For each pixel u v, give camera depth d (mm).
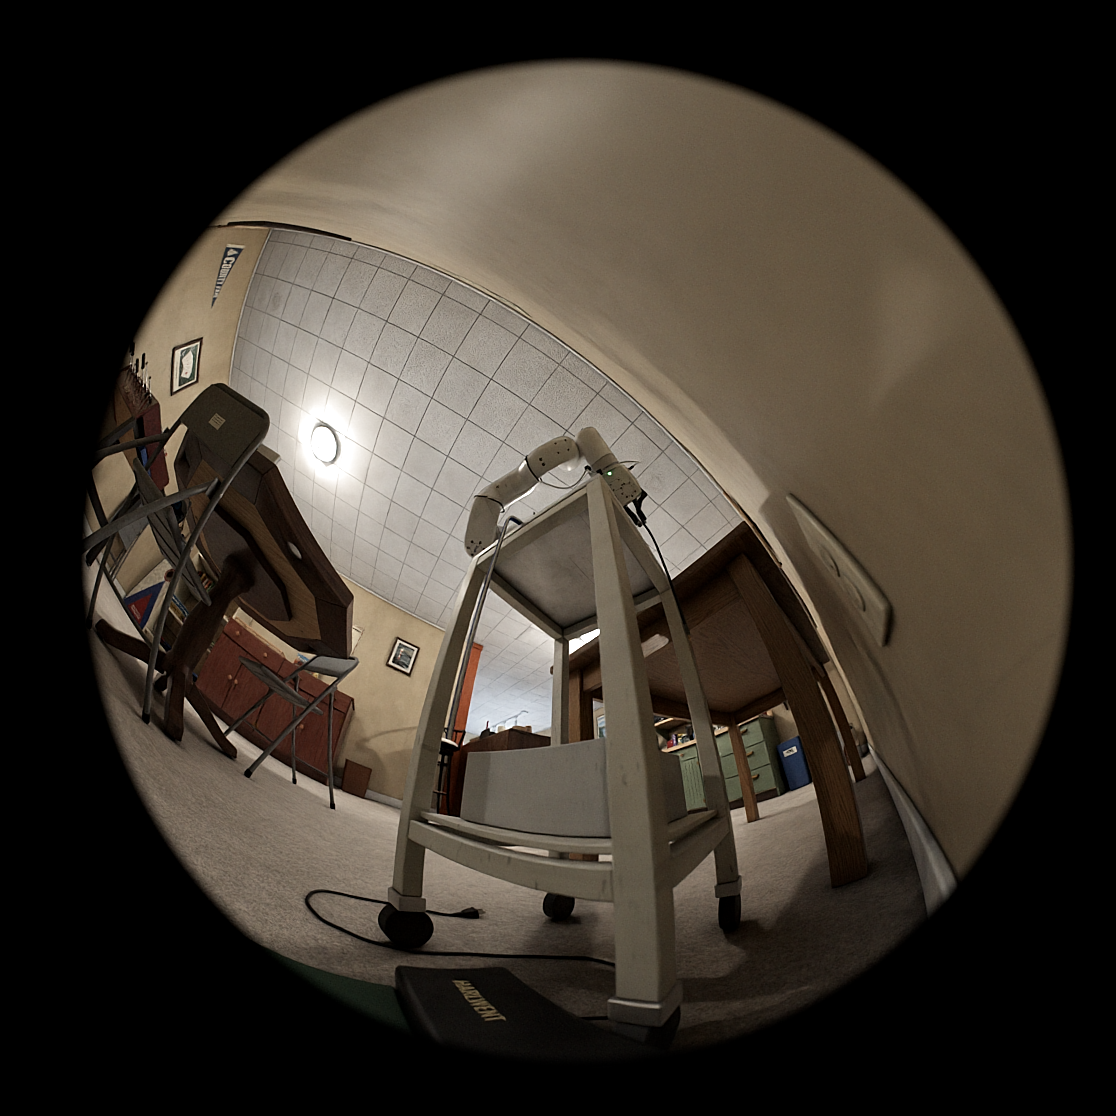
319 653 969
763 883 218
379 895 160
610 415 1733
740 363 90
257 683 1076
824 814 194
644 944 54
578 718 789
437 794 1859
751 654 945
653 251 54
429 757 288
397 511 2153
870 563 98
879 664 166
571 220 56
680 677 1018
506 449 1874
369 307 1039
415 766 268
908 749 109
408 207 72
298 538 535
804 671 362
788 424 97
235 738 567
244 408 298
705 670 995
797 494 168
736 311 57
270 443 1488
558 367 1516
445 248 221
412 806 224
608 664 224
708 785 316
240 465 305
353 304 982
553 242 86
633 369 396
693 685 449
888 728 206
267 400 1212
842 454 69
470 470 1965
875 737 470
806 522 173
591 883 103
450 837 173
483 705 4969
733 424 190
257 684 1072
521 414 1715
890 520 59
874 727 415
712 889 277
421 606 2981
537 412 1711
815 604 666
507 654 3615
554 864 124
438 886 293
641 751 158
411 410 1613
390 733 2056
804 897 109
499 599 2889
